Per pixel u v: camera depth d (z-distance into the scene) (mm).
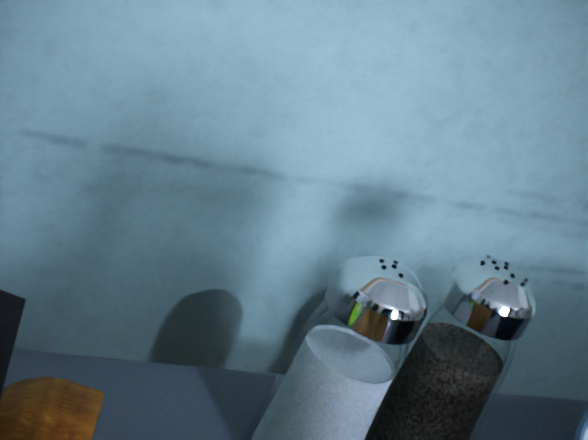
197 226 616
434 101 630
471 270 575
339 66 602
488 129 650
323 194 633
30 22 539
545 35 634
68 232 593
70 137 571
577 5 633
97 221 596
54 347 620
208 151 599
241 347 660
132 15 554
